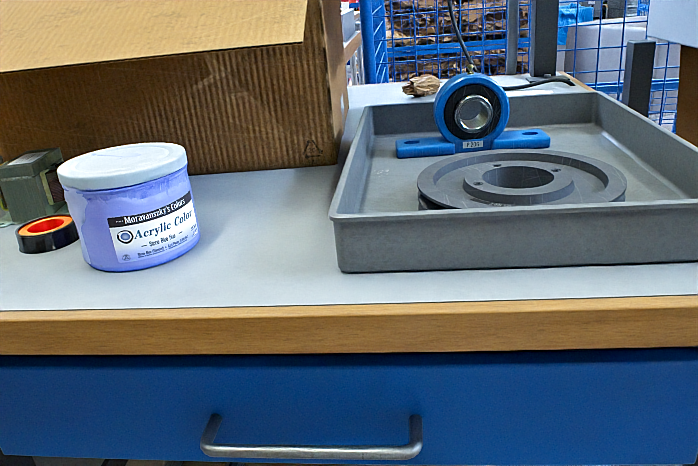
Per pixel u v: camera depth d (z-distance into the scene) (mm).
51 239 473
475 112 685
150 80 598
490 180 479
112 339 369
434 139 628
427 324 339
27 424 475
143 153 442
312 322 347
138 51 462
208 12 495
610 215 351
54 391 455
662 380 391
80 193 399
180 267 423
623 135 581
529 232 362
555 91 899
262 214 509
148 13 507
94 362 447
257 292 377
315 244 439
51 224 506
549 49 993
